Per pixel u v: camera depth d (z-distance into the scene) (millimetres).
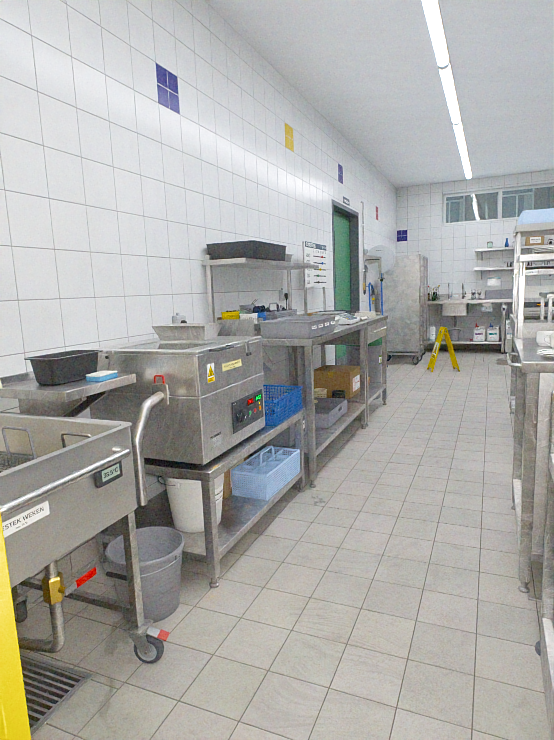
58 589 1319
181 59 2812
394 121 5389
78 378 1846
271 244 3170
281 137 4148
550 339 2031
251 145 3644
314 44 3621
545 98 4885
